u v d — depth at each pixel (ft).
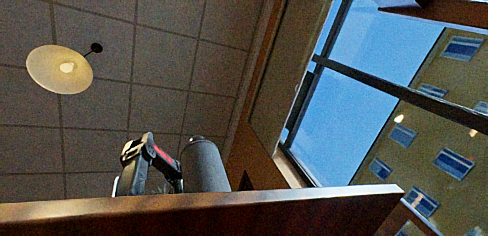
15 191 7.472
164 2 6.337
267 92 6.718
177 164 2.804
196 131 8.762
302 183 5.493
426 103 3.273
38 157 7.198
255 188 6.982
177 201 0.886
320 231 1.358
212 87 8.107
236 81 8.323
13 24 5.519
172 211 0.847
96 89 6.813
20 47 5.766
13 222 0.657
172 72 7.354
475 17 0.891
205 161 1.362
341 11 5.070
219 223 0.978
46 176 7.578
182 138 8.696
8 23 5.482
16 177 7.267
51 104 6.602
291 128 5.960
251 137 7.696
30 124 6.673
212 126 8.908
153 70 7.117
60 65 4.374
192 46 7.179
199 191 1.156
